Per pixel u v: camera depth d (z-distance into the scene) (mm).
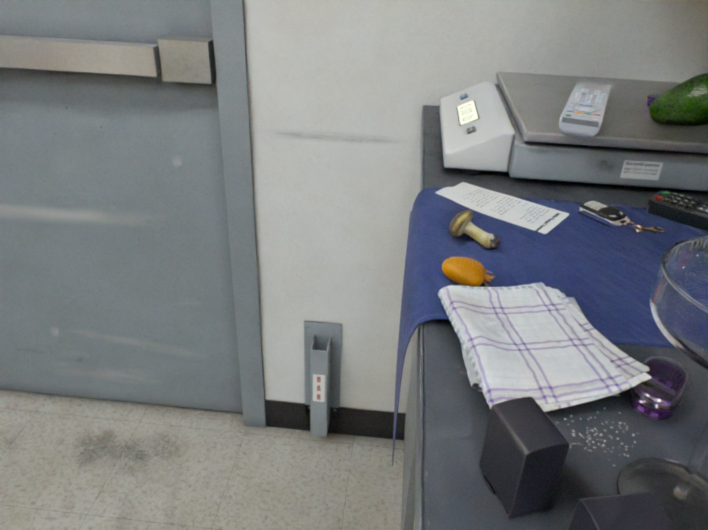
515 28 1111
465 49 1138
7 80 1289
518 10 1095
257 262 1423
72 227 1460
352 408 1628
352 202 1322
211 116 1284
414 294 579
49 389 1749
